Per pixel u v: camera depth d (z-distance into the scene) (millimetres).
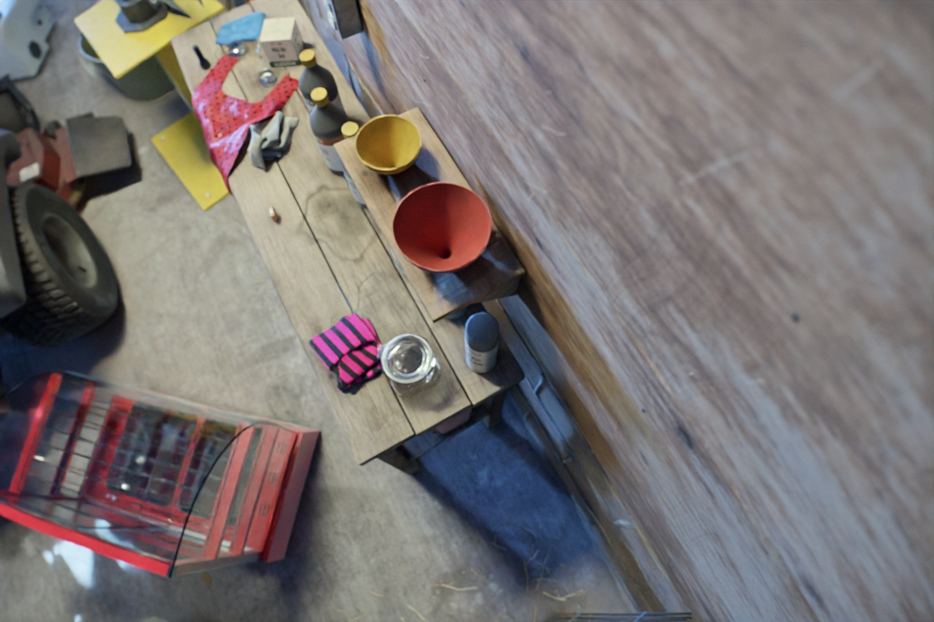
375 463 1871
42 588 1711
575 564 1752
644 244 476
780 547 499
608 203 500
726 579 673
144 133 2385
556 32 436
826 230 285
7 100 2164
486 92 636
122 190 2277
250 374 1985
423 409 1092
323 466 1868
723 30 281
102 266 2026
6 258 1389
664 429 636
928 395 265
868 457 332
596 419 878
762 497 491
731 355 433
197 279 2121
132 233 2200
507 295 921
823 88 243
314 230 1237
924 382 265
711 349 457
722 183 346
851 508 371
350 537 1787
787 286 335
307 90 1173
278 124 1296
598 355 723
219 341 2030
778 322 360
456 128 811
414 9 717
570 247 636
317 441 1898
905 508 316
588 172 506
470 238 826
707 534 664
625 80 386
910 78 200
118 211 2240
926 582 320
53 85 2521
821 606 471
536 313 899
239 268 2136
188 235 2191
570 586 1728
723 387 468
